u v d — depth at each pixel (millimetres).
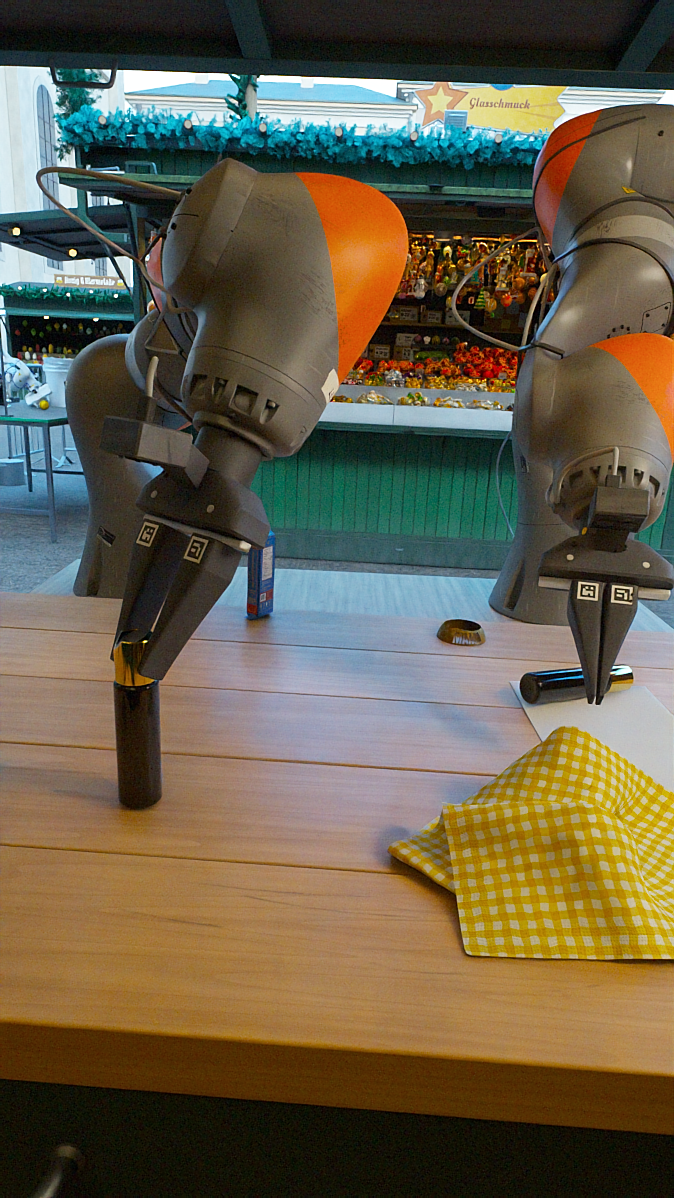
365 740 666
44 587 1370
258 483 4826
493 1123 405
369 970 411
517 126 4368
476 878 468
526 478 1293
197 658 831
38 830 518
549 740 554
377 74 1577
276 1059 368
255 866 492
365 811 559
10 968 401
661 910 449
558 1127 403
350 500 4828
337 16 1440
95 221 4885
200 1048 368
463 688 787
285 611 1004
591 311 775
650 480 668
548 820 474
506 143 3989
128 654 509
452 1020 382
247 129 4071
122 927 433
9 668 780
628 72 1517
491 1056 363
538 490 1280
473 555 4880
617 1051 369
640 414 677
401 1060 364
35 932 426
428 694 768
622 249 764
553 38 1475
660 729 714
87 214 4450
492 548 4859
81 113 4104
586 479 669
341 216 500
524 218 4128
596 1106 366
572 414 702
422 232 4851
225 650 858
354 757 636
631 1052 369
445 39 1499
